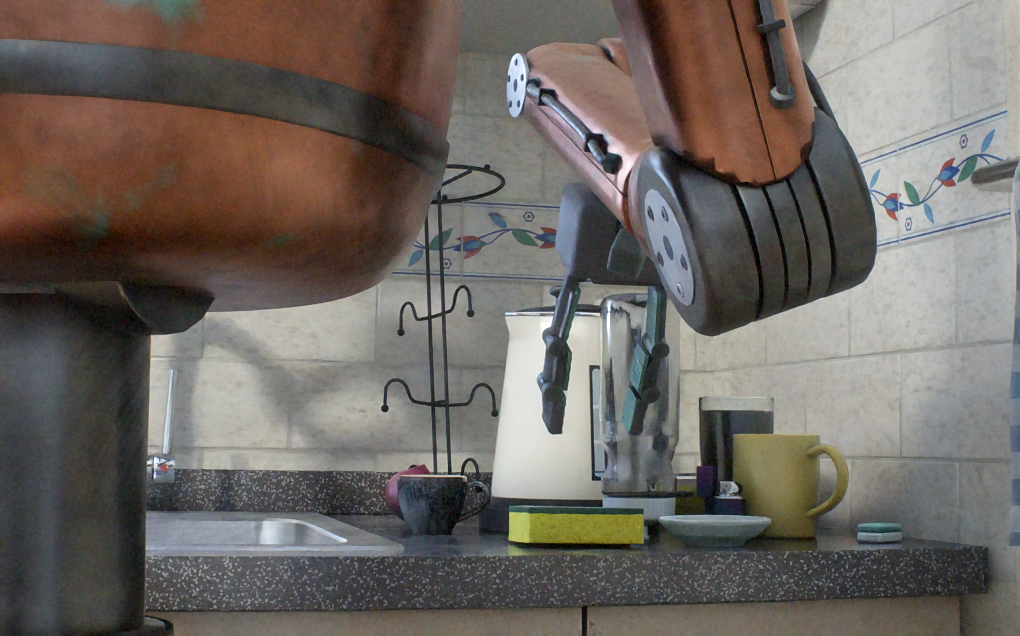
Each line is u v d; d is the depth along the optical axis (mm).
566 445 1403
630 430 1210
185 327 706
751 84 706
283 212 609
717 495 1354
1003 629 1230
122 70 552
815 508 1346
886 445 1435
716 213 712
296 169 605
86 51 547
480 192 1794
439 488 1350
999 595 1239
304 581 1082
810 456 1354
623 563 1152
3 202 558
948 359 1334
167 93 560
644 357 1184
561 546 1232
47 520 663
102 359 683
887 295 1446
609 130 912
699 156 718
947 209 1345
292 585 1079
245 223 600
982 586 1239
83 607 667
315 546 1148
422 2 667
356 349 1734
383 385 1739
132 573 694
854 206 724
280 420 1702
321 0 602
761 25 697
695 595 1166
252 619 1107
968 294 1306
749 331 1757
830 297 1562
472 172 1794
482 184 1796
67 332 674
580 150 942
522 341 1442
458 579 1114
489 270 1788
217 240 600
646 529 1325
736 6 698
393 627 1137
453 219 1782
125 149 560
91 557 672
